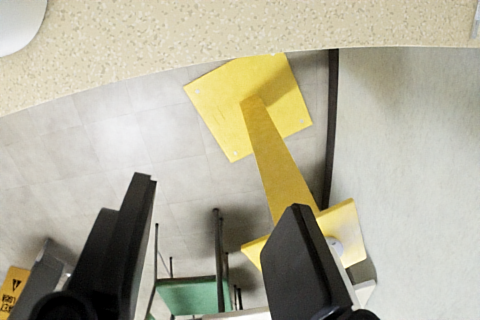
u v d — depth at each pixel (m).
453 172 0.505
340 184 1.280
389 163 0.797
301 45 0.229
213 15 0.206
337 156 1.266
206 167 1.376
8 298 1.507
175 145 1.281
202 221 1.597
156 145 1.267
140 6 0.192
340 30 0.224
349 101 1.022
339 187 1.300
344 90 1.047
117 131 1.194
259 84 1.149
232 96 1.166
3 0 0.122
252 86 1.150
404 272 0.748
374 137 0.872
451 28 0.227
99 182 1.344
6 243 1.551
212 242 1.721
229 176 1.427
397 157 0.745
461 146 0.469
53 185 1.314
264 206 1.587
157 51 0.217
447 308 0.522
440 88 0.503
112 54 0.211
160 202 1.473
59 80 0.214
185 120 1.214
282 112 1.240
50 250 1.629
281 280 0.074
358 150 1.021
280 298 0.072
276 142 0.766
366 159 0.962
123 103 1.122
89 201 1.410
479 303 0.412
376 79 0.782
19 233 1.502
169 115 1.189
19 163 1.199
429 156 0.589
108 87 1.069
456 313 0.485
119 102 1.116
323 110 1.272
